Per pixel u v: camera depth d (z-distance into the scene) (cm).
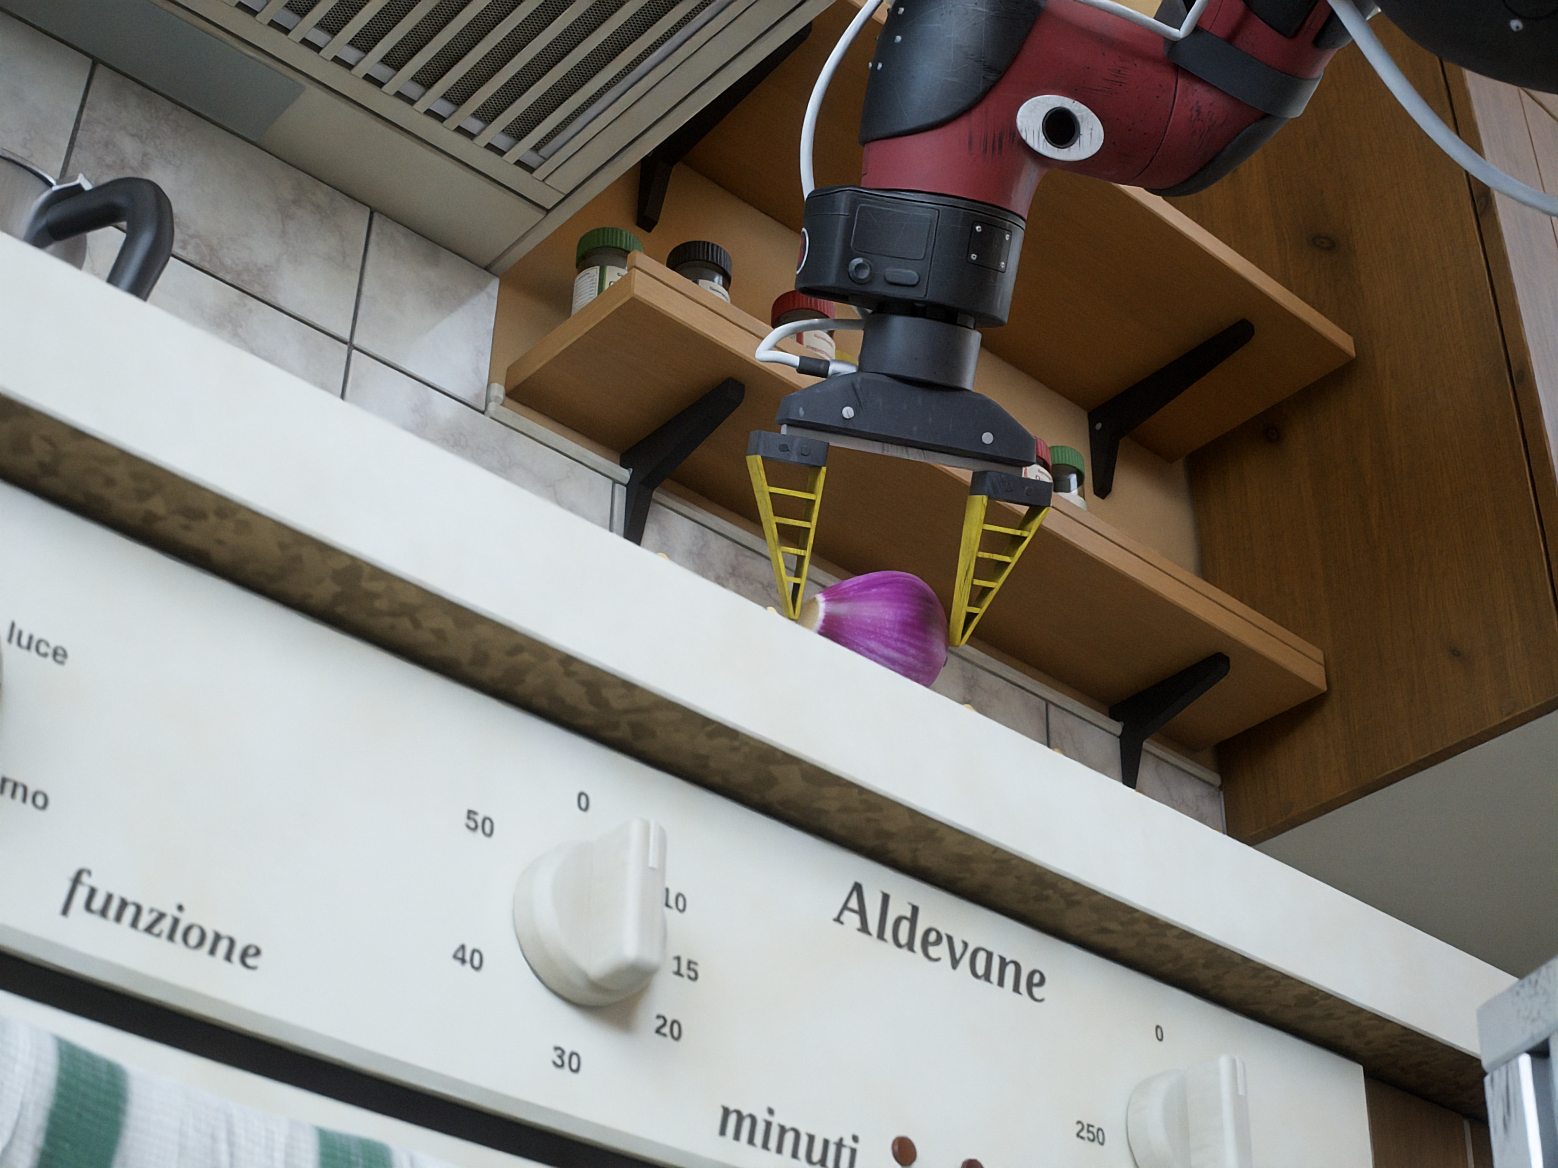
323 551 50.6
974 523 114.7
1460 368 178.2
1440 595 171.4
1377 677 173.2
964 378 112.8
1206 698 175.5
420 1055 49.3
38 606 47.3
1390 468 180.2
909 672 113.1
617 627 55.2
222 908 47.5
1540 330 177.1
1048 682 172.8
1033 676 171.9
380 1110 48.8
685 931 56.1
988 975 63.0
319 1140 40.1
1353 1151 71.6
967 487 153.4
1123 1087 65.1
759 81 158.4
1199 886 67.1
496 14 130.4
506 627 53.1
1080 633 168.1
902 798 59.7
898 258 110.9
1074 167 116.0
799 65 159.8
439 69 134.1
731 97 159.3
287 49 132.0
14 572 47.2
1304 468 187.6
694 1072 54.5
